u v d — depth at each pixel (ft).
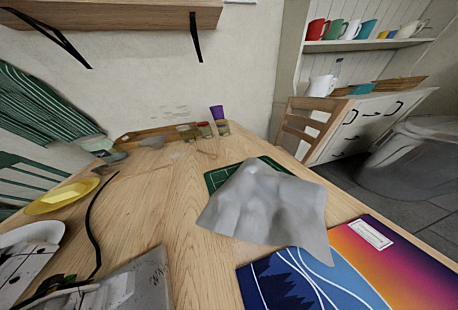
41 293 0.336
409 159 2.180
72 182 1.150
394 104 2.753
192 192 0.937
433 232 2.192
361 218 0.635
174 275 0.514
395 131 2.314
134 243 0.645
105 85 1.966
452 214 2.419
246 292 0.444
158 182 1.088
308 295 0.424
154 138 1.871
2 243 0.682
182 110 2.608
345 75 3.133
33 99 1.708
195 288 0.474
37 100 1.709
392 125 3.533
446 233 2.153
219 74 2.328
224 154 1.443
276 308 0.406
